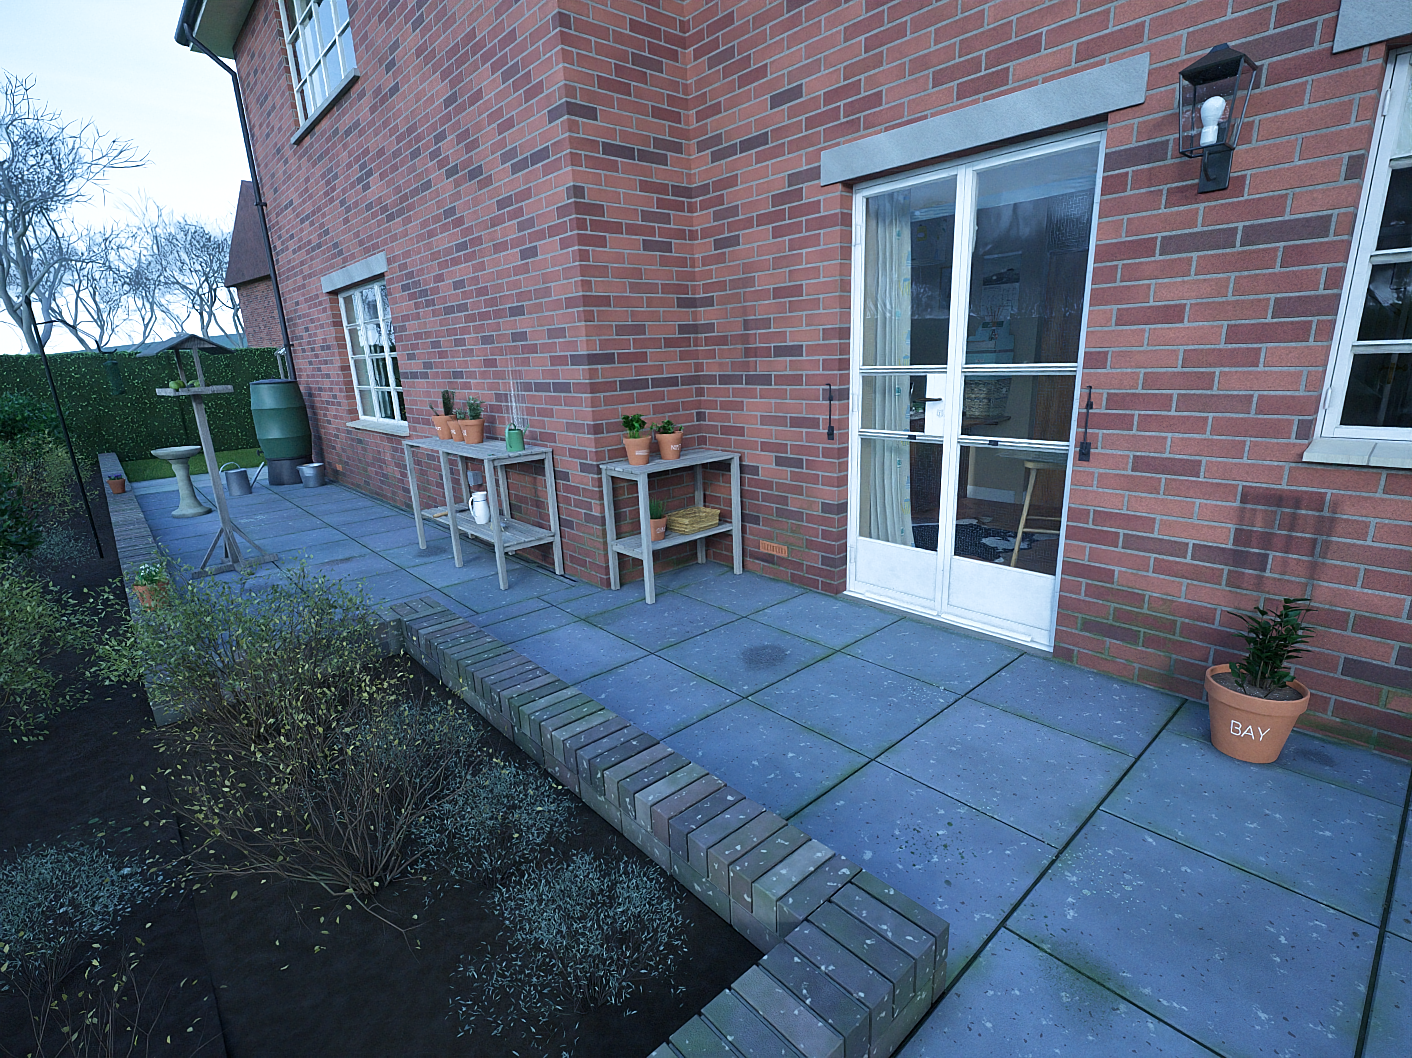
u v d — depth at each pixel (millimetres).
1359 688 2179
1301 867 1729
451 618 3165
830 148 3196
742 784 2154
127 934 1666
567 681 2890
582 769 2063
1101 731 2360
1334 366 2151
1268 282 2140
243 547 5309
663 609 3653
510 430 4106
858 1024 1200
